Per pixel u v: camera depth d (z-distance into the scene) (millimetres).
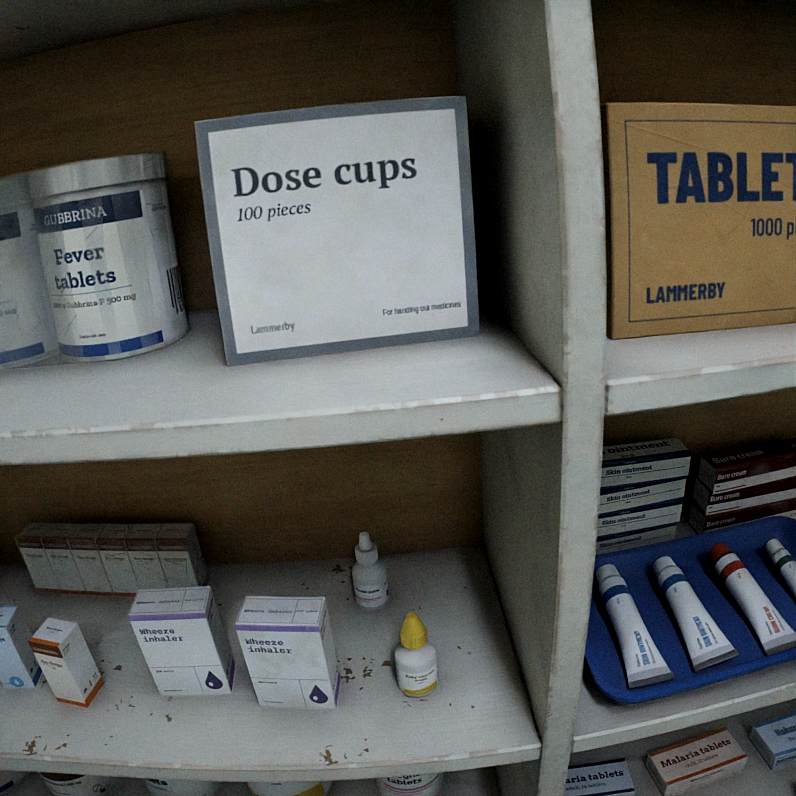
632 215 338
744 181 330
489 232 452
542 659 374
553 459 327
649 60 504
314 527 623
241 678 466
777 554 496
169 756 383
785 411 608
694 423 606
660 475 551
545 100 271
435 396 302
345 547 631
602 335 289
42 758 374
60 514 613
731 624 452
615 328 358
